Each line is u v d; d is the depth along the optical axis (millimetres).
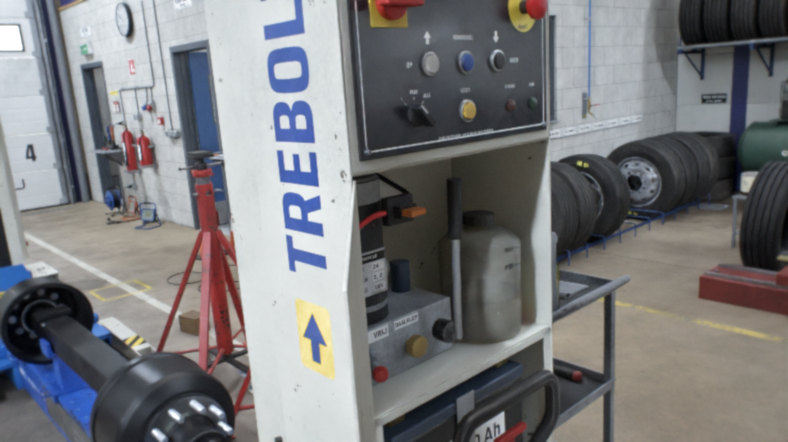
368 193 878
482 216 1028
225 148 1133
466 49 855
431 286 1193
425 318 974
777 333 3683
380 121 766
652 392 3113
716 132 7547
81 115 9896
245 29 857
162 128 7722
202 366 3172
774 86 7175
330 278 824
